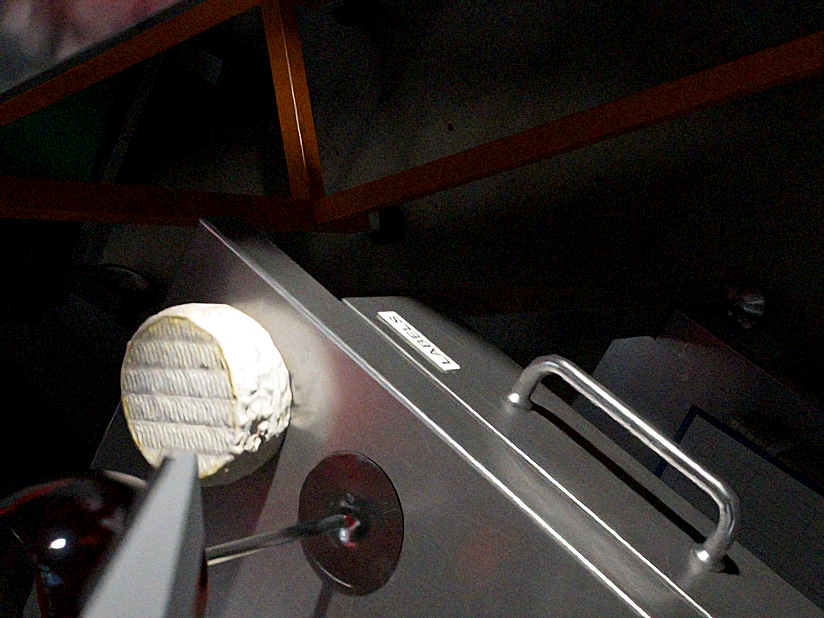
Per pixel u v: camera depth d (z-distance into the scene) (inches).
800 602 23.86
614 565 21.60
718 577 23.14
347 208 57.81
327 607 25.25
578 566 21.35
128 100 69.30
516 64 60.97
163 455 5.23
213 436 25.14
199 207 52.94
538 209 60.38
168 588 4.10
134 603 4.01
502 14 61.42
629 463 26.10
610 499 24.00
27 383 88.92
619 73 57.31
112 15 28.37
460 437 23.34
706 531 24.79
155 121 78.89
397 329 26.68
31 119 63.35
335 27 68.66
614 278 57.77
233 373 24.72
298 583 25.77
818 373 51.77
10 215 46.07
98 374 83.60
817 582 39.84
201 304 26.72
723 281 54.31
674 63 55.53
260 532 26.47
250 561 26.70
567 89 59.13
